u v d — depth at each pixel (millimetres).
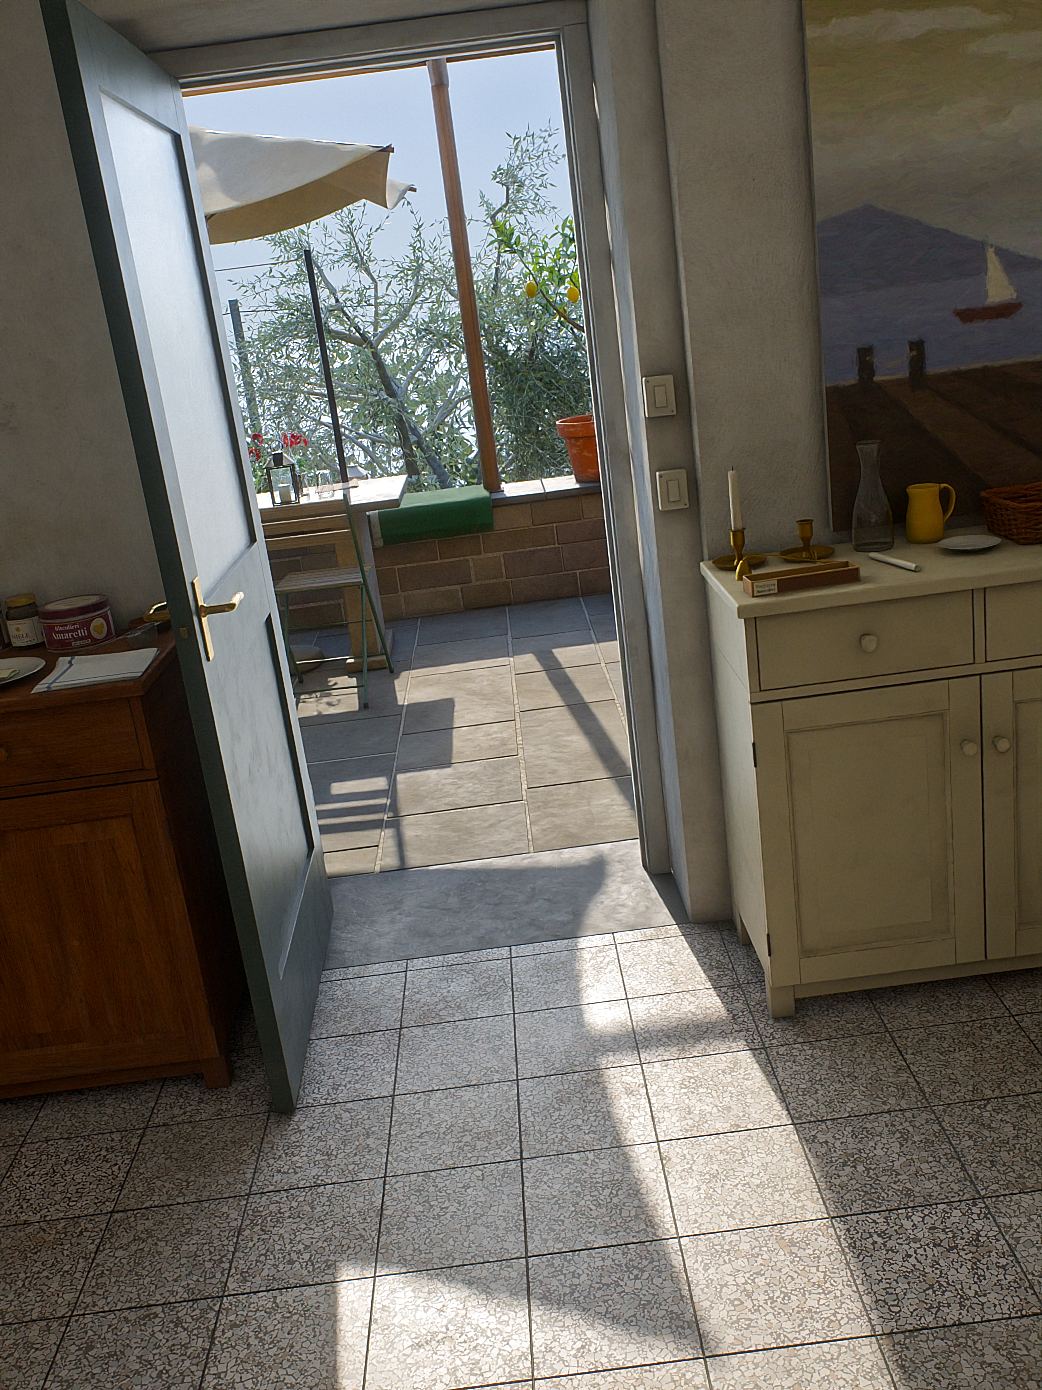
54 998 2582
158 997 2593
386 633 6061
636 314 2689
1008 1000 2635
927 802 2519
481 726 4737
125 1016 2600
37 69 2508
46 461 2725
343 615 6502
